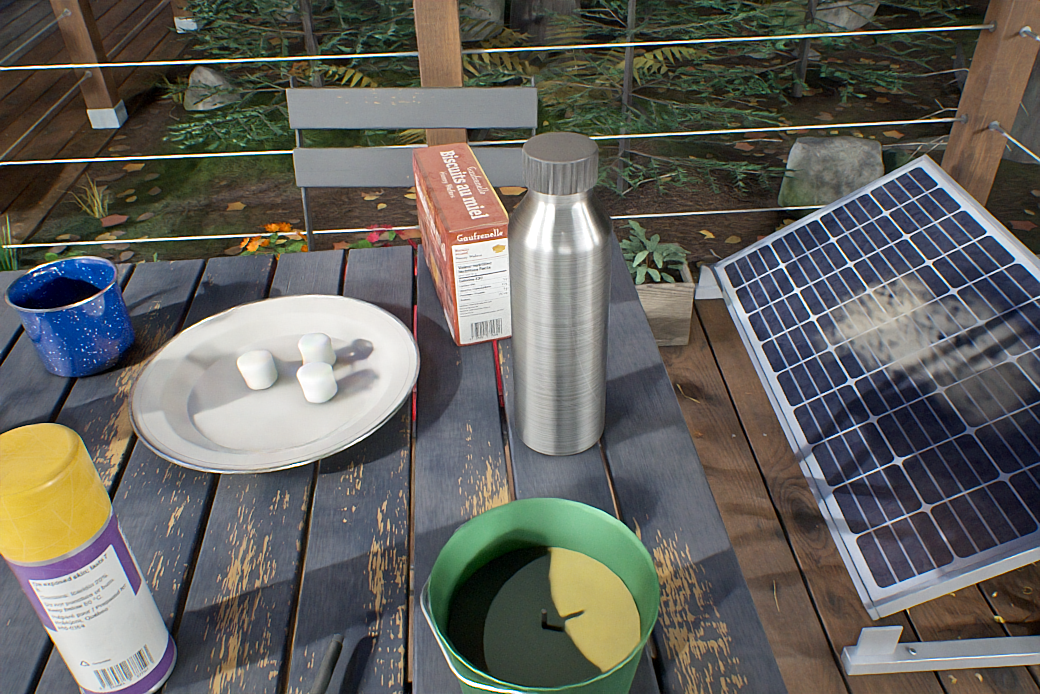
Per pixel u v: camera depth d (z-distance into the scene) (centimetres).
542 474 67.1
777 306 186.1
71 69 370.0
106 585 47.1
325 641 55.5
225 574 60.0
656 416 72.4
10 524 42.3
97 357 77.7
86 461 44.4
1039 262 156.2
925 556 129.9
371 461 68.8
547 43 322.7
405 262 93.9
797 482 163.9
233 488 66.7
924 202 184.0
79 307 74.3
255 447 70.0
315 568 60.3
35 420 73.9
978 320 154.9
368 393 75.2
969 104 198.1
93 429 72.8
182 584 59.5
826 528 154.7
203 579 59.7
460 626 47.5
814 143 242.6
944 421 144.2
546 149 56.1
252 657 54.7
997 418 139.4
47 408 75.1
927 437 143.8
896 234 181.8
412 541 154.4
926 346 157.0
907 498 138.1
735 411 182.8
